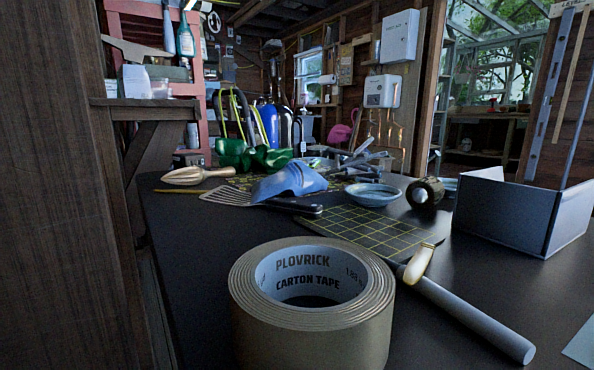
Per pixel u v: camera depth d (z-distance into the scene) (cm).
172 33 151.5
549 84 203.2
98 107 72.2
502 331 18.2
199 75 167.7
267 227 38.1
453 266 28.6
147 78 81.1
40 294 21.9
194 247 32.4
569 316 21.6
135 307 88.8
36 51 18.7
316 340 13.8
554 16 198.6
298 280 23.4
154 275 158.1
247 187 57.8
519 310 22.2
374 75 313.7
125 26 168.3
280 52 530.3
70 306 23.1
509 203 31.8
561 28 194.3
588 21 193.6
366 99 326.5
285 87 550.5
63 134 20.4
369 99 322.2
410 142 315.5
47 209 20.9
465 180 35.6
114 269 24.3
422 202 44.7
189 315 21.6
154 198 50.9
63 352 23.6
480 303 23.0
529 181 235.4
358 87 385.6
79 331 23.9
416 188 44.6
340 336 13.9
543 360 17.7
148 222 39.8
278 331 14.1
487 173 39.6
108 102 71.5
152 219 40.9
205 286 25.2
